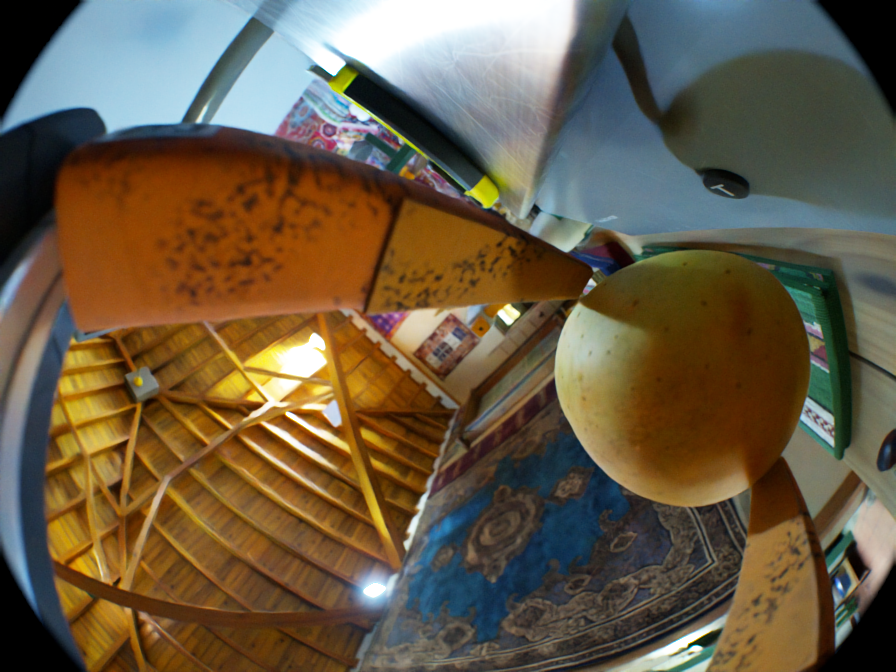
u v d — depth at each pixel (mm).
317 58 160
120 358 2994
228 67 130
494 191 209
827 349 84
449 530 2831
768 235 116
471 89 74
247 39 121
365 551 3094
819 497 440
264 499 3159
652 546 1078
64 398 1612
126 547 1350
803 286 90
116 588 690
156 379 3479
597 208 187
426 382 6937
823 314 78
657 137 64
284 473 3649
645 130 63
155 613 829
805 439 672
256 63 748
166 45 347
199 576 1788
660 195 113
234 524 2611
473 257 53
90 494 1222
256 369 4516
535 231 327
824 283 78
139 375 3008
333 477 4071
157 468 2500
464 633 1427
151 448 2651
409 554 3026
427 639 1558
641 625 747
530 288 70
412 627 1784
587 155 101
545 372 4108
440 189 1936
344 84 138
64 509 856
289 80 971
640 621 767
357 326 6898
